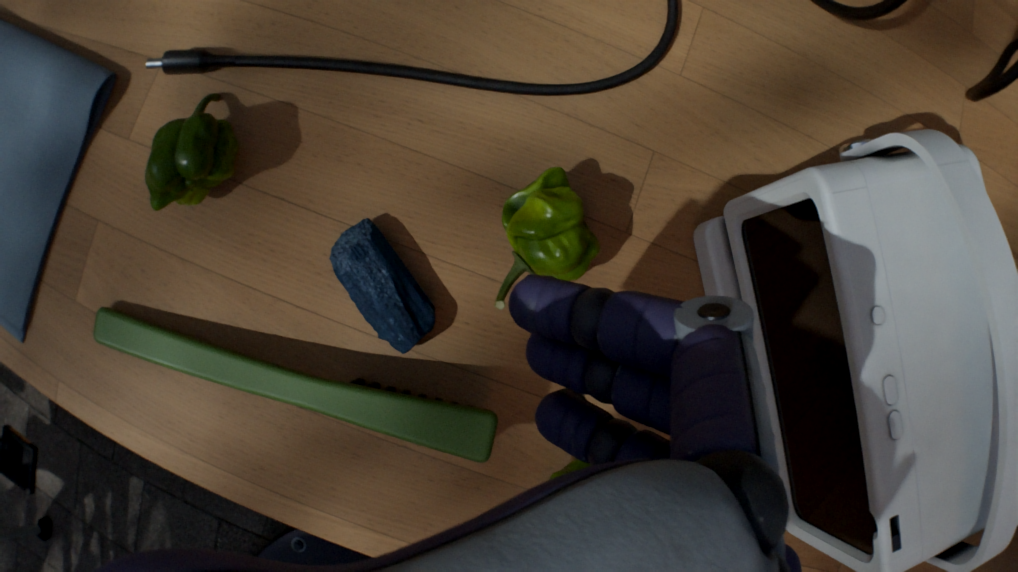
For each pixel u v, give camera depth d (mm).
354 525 294
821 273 238
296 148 296
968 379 228
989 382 230
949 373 227
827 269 233
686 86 332
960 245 230
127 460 1009
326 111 299
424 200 306
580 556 78
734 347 129
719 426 106
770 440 107
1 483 930
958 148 207
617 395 167
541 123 318
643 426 321
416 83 308
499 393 309
